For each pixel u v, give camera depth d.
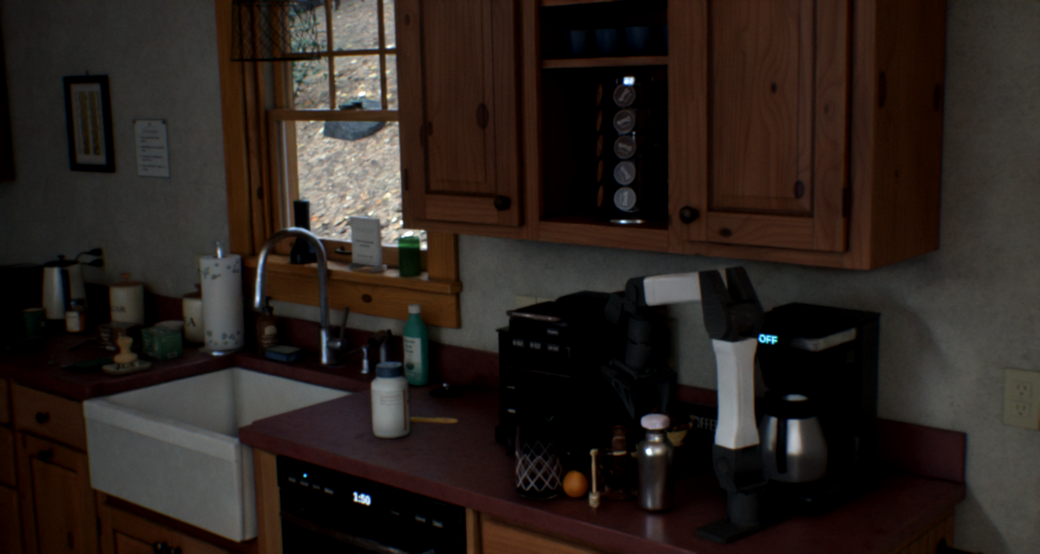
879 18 2.129
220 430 3.721
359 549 2.736
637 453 2.315
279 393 3.614
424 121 2.841
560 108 2.728
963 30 2.330
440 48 2.771
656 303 2.347
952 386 2.439
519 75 2.652
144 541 3.357
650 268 2.879
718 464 2.221
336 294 3.604
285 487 2.878
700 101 2.345
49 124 4.582
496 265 3.199
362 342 3.556
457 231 2.841
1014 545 2.401
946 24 2.349
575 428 2.712
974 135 2.343
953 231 2.395
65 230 4.611
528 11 2.615
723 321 2.160
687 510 2.319
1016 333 2.342
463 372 3.302
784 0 2.203
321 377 3.492
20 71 4.669
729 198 2.337
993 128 2.318
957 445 2.427
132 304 4.150
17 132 4.747
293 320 3.752
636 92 2.829
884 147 2.189
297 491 2.850
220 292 3.734
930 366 2.463
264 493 2.984
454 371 3.324
